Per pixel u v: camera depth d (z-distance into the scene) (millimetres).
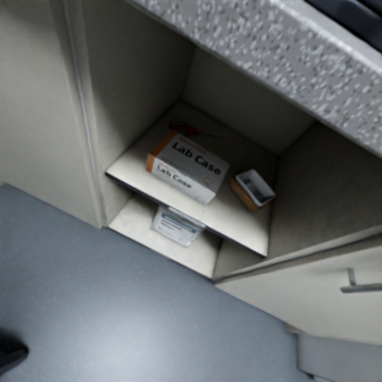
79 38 218
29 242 737
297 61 122
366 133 139
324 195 402
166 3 123
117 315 716
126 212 766
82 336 652
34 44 223
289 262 424
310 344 841
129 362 660
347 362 689
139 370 659
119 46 272
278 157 749
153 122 581
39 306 653
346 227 315
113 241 848
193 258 766
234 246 701
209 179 459
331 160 440
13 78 276
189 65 617
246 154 681
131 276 801
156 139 557
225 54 133
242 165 639
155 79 438
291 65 125
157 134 570
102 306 714
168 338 735
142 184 459
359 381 634
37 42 219
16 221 757
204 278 907
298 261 401
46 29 204
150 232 758
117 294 750
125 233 721
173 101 662
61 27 205
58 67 235
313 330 728
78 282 726
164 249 743
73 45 227
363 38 202
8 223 745
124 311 730
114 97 325
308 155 547
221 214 498
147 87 421
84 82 262
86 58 234
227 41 127
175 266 888
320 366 762
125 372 644
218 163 501
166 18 129
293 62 123
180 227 654
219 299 881
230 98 650
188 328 776
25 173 546
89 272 755
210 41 130
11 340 591
